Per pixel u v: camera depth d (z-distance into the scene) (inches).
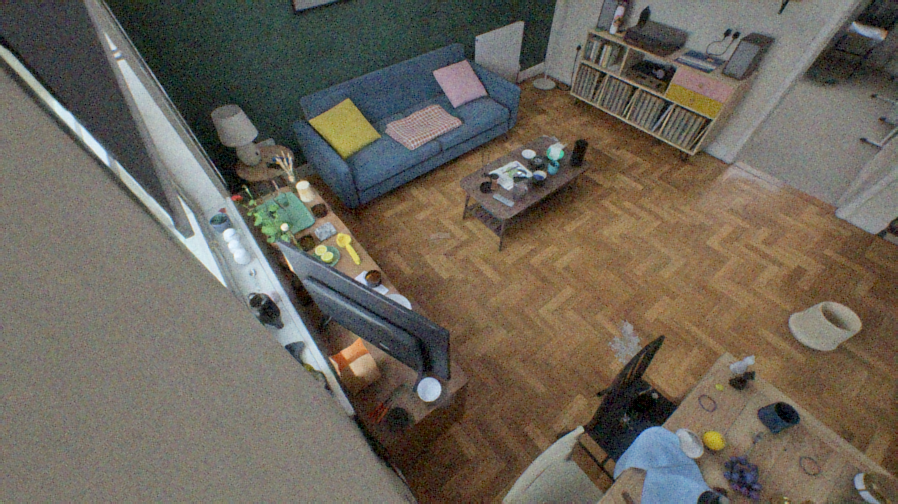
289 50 105.56
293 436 17.29
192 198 67.54
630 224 118.41
